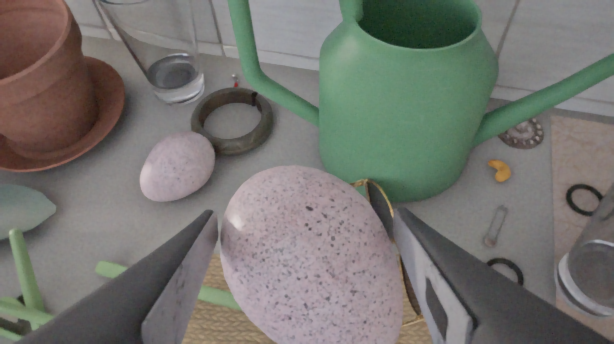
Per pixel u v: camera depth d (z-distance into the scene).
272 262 0.147
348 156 0.428
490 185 0.470
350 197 0.162
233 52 0.576
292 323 0.149
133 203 0.475
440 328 0.111
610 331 0.388
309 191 0.156
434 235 0.139
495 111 0.427
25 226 0.448
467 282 0.108
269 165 0.494
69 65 0.440
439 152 0.399
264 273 0.148
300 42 0.535
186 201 0.474
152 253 0.128
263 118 0.503
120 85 0.537
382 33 0.442
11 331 0.401
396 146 0.389
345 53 0.363
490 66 0.365
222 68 0.574
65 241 0.455
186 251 0.132
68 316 0.094
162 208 0.471
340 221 0.152
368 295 0.150
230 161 0.498
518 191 0.465
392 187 0.440
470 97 0.357
